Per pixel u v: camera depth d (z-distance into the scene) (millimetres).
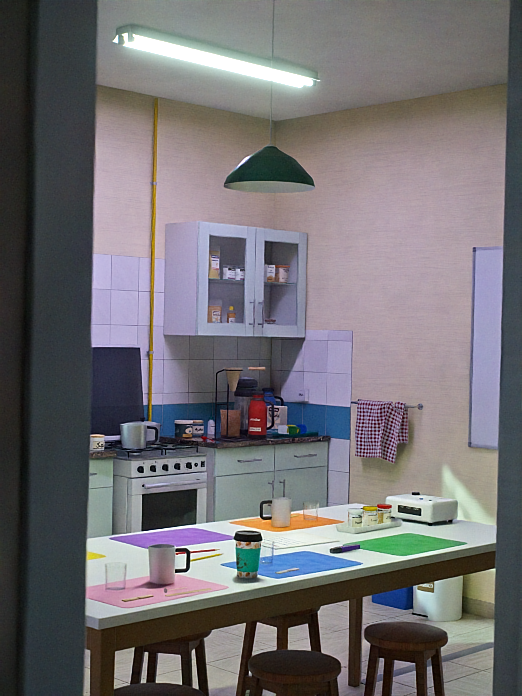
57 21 935
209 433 7077
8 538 929
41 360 932
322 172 7251
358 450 6898
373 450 6830
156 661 4285
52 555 944
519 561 1648
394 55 5724
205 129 7121
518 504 1650
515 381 1654
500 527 1671
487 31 5243
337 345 7141
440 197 6600
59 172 939
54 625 947
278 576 3544
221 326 6820
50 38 931
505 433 1666
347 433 7078
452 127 6544
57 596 948
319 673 3613
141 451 6090
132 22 5219
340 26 5209
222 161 7225
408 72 6085
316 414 7263
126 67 6111
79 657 965
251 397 7106
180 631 3240
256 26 5239
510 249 1662
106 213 6614
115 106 6640
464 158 6484
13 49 921
